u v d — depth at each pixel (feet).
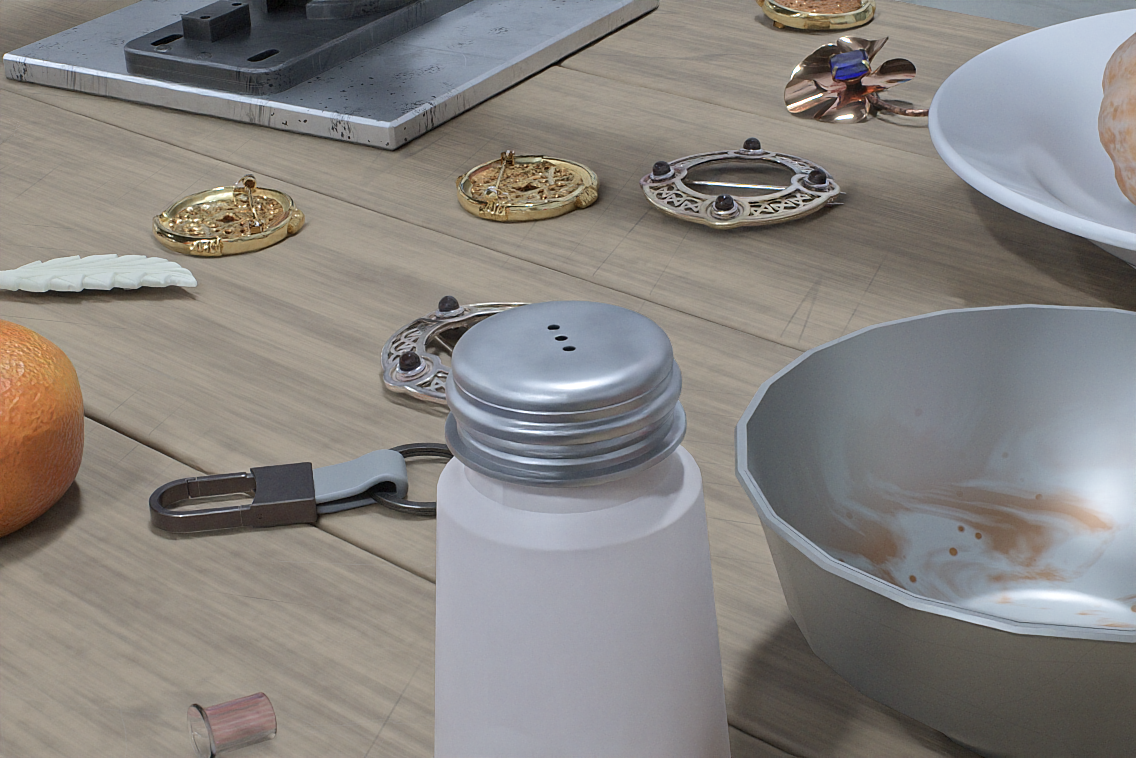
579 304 1.145
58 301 2.058
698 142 2.390
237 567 1.591
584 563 1.083
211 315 2.012
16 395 1.589
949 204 2.188
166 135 2.490
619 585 1.092
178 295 2.059
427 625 1.507
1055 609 1.471
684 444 1.736
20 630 1.524
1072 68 2.255
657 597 1.107
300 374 1.887
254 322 1.993
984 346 1.510
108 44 2.712
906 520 1.495
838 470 1.477
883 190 2.232
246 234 2.160
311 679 1.452
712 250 2.104
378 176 2.335
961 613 1.152
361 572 1.577
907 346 1.496
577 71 2.643
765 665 1.442
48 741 1.399
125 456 1.761
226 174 2.360
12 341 1.632
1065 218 1.819
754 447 1.370
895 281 2.016
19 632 1.522
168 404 1.844
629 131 2.433
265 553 1.608
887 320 1.938
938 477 1.517
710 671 1.165
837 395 1.470
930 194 2.215
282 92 2.504
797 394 1.437
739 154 2.288
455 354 1.105
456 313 1.927
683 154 2.356
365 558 1.595
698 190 2.255
